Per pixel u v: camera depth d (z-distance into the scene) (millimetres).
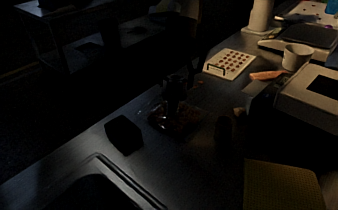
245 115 678
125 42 2889
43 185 535
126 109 742
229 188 512
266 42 1027
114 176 544
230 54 994
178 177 539
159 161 577
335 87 558
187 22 530
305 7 1422
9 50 3312
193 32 545
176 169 557
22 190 527
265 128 635
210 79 862
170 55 559
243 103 744
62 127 2008
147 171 555
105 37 2845
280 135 610
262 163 545
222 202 488
